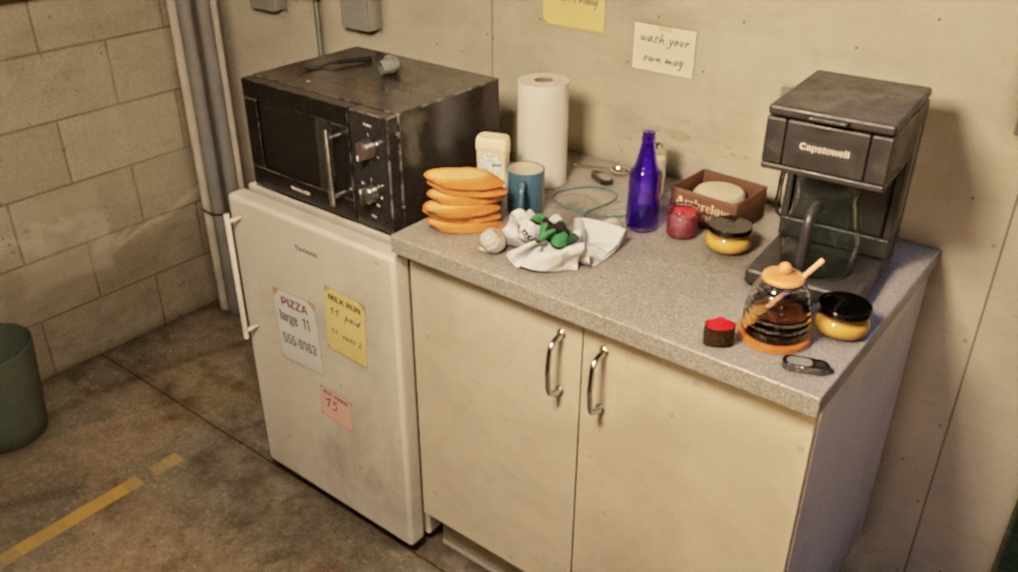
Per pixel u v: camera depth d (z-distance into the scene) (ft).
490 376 5.944
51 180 8.909
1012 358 5.662
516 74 7.267
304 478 8.177
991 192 5.362
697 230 5.900
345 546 7.445
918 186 5.615
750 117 6.142
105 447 8.554
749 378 4.482
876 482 6.631
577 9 6.667
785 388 4.371
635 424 5.281
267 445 8.586
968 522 6.290
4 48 8.188
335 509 7.827
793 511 4.797
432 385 6.385
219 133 9.679
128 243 9.804
